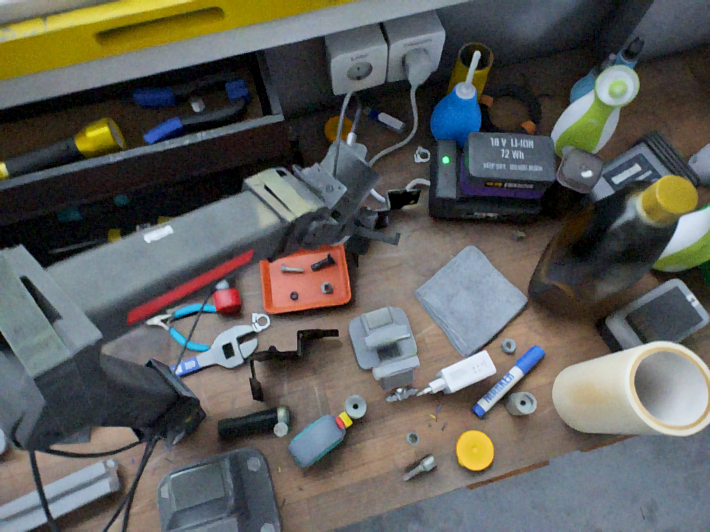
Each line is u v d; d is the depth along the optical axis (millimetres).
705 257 684
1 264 306
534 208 750
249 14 565
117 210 790
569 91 871
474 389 711
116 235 750
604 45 868
